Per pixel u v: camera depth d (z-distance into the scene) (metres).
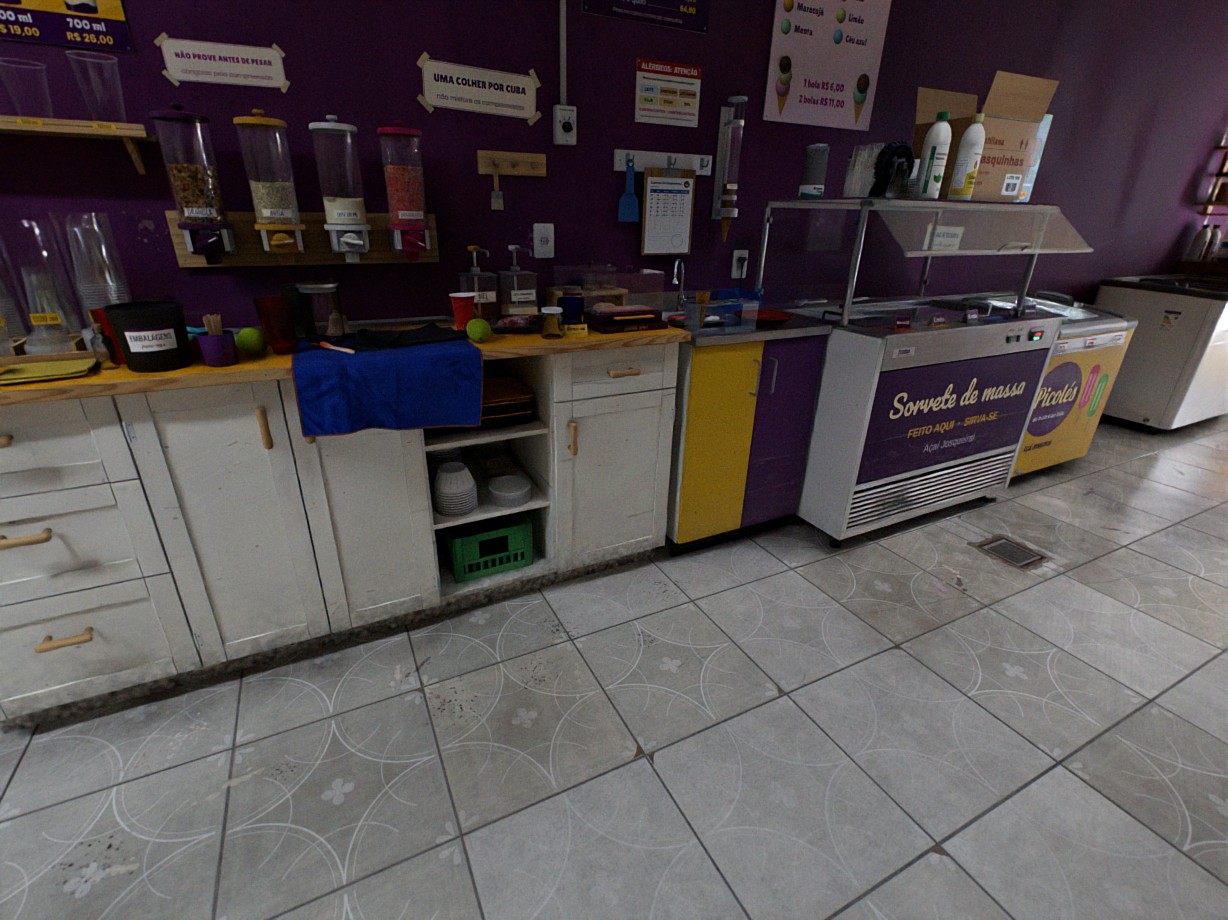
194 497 1.387
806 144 2.410
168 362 1.282
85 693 1.433
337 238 1.644
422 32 1.687
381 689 1.599
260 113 1.491
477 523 2.234
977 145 2.089
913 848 1.216
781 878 1.157
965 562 2.232
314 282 1.525
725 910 1.102
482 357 1.522
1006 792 1.338
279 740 1.442
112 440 1.268
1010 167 2.312
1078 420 2.894
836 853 1.204
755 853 1.202
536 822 1.257
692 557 2.238
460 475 1.761
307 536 1.537
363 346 1.534
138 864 1.163
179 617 1.467
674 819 1.267
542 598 1.986
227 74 1.530
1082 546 2.355
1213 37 3.387
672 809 1.289
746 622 1.884
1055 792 1.340
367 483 1.563
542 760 1.398
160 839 1.211
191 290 1.665
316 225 1.727
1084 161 3.272
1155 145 3.522
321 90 1.631
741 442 2.098
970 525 2.504
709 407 1.970
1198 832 1.256
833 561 2.228
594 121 1.995
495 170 1.868
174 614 1.459
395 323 1.864
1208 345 3.286
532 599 1.980
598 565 2.123
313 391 1.330
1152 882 1.160
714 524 2.193
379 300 1.897
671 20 1.981
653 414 1.908
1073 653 1.771
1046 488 2.859
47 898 1.104
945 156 1.982
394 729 1.477
